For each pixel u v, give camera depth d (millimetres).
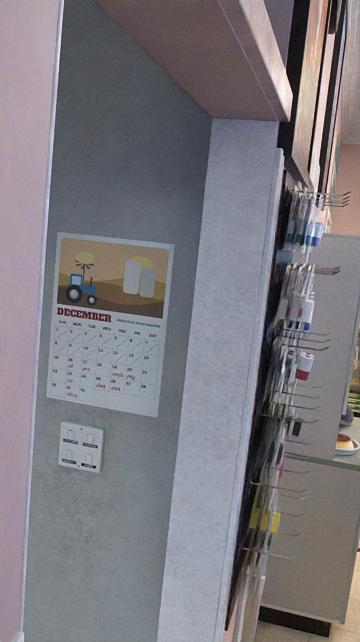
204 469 1178
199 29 617
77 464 1488
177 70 787
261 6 641
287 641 2761
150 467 1454
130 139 1361
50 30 262
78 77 1374
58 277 1451
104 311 1431
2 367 264
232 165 1087
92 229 1414
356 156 6412
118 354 1436
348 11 2877
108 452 1479
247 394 1140
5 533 287
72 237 1428
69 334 1463
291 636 2800
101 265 1418
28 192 264
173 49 696
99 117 1374
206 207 1110
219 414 1156
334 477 2697
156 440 1440
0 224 246
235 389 1141
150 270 1387
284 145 1085
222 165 1092
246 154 1078
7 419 274
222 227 1107
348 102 4827
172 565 1225
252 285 1106
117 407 1454
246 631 2692
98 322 1439
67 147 1404
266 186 1076
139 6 569
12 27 233
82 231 1421
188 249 1359
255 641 2740
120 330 1426
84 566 1541
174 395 1413
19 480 294
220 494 1176
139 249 1388
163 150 1344
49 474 1532
